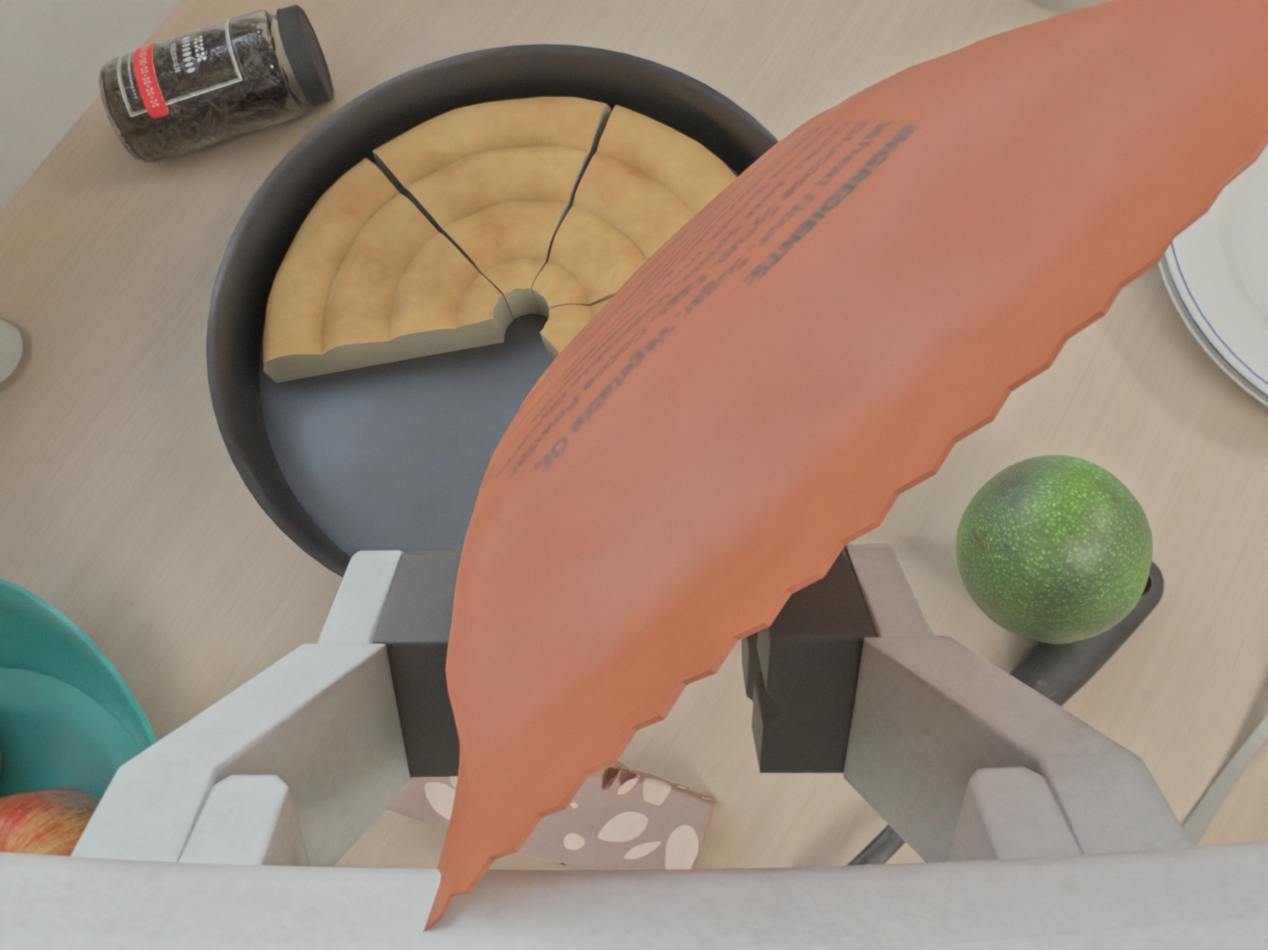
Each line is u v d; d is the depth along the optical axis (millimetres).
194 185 487
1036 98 63
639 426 72
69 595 428
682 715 390
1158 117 55
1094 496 307
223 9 521
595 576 67
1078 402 414
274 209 439
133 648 418
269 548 426
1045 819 64
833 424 61
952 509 405
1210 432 404
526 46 440
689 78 427
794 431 62
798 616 88
